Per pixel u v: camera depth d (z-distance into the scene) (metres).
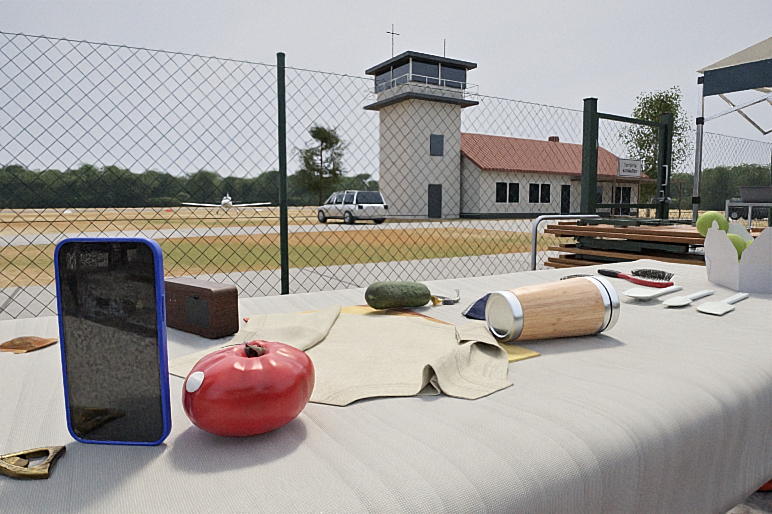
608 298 0.677
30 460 0.352
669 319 0.801
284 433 0.405
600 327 0.682
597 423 0.406
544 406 0.444
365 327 0.732
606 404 0.442
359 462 0.344
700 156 4.691
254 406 0.368
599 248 3.158
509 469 0.340
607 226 3.075
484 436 0.381
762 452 0.528
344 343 0.648
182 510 0.291
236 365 0.377
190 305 0.707
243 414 0.366
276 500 0.298
